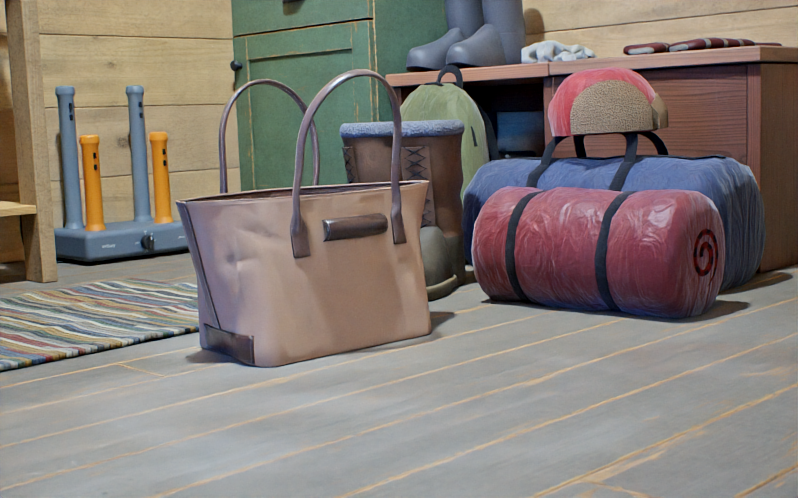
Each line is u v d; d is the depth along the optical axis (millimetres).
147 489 1044
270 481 1054
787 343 1572
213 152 3338
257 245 1558
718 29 2665
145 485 1056
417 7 3019
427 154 2113
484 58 2780
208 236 1558
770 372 1407
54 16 2949
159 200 2952
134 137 3007
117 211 3119
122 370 1561
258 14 3231
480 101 3137
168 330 1797
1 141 2866
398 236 1697
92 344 1704
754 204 2072
